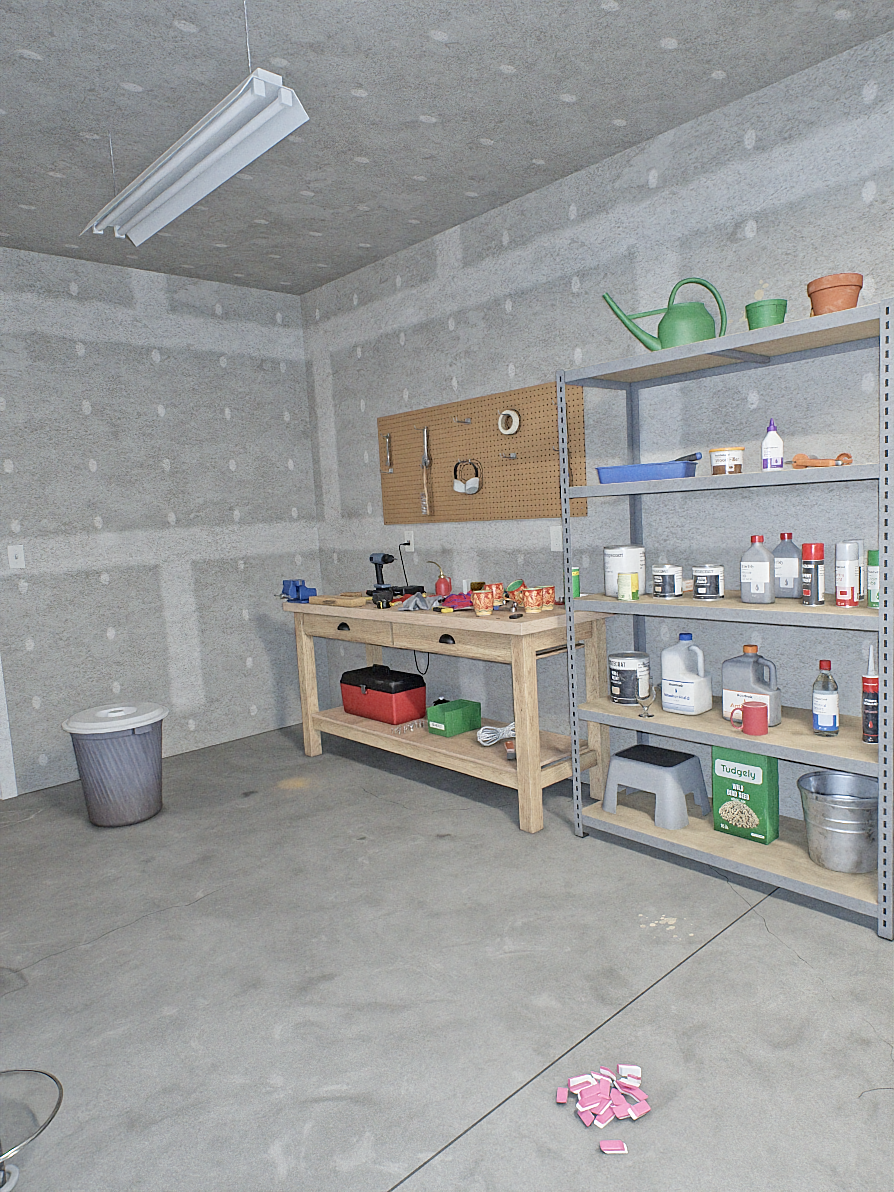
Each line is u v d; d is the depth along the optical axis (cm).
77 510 422.8
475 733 386.3
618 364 279.2
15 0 213.7
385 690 409.2
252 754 457.1
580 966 229.5
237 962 241.7
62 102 265.1
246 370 485.0
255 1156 167.7
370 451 472.5
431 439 428.1
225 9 221.9
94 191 335.5
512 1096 180.5
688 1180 155.8
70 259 415.1
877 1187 152.1
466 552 421.6
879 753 229.5
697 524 320.0
